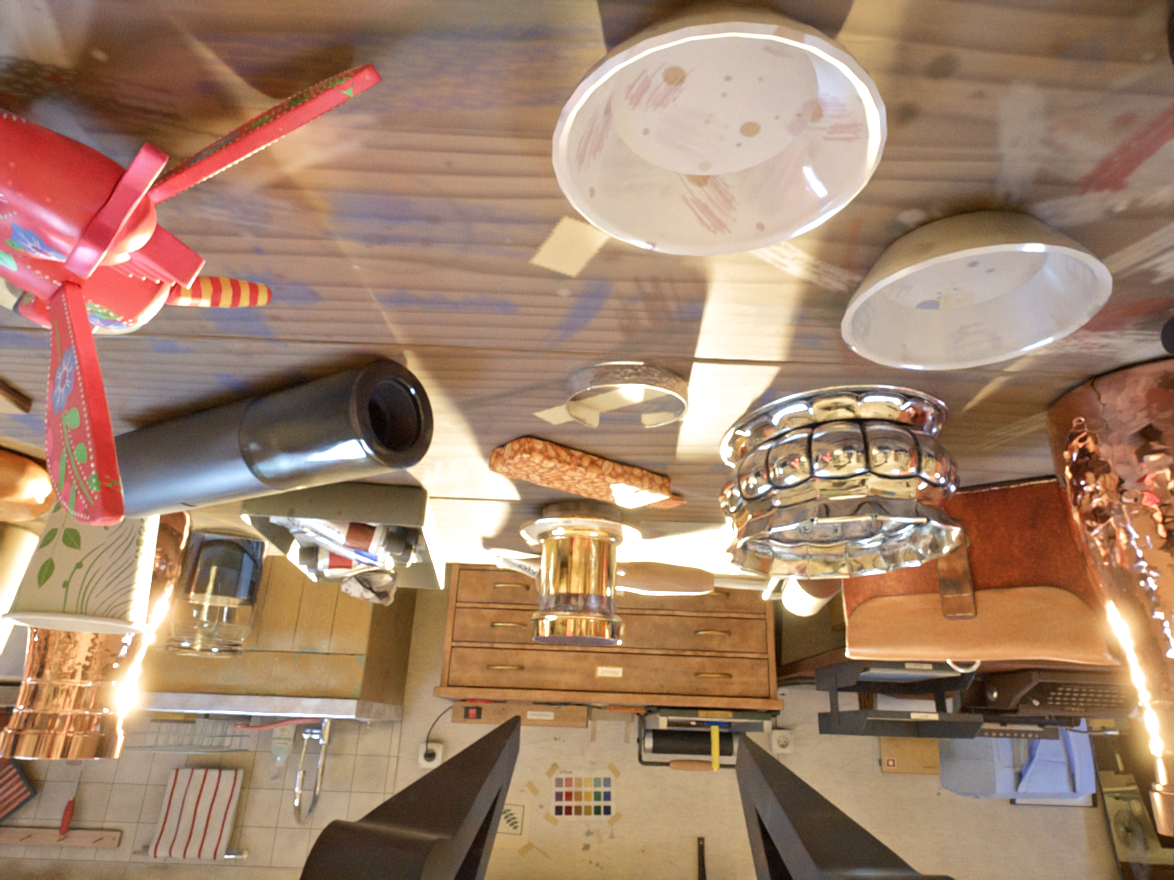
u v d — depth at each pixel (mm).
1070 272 256
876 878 128
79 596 464
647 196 227
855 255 274
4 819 2353
